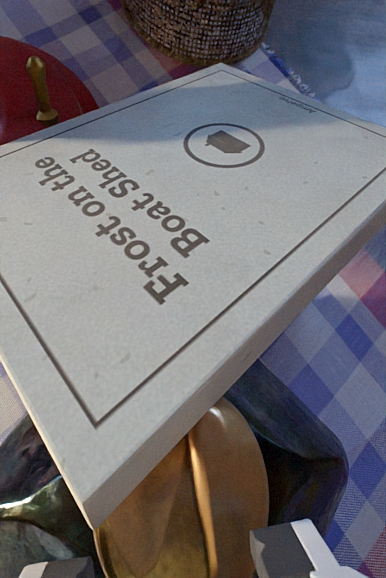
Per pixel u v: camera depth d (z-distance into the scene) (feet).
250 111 0.598
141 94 0.642
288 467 0.389
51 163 0.488
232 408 0.351
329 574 0.221
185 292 0.338
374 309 0.669
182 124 0.566
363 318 0.659
